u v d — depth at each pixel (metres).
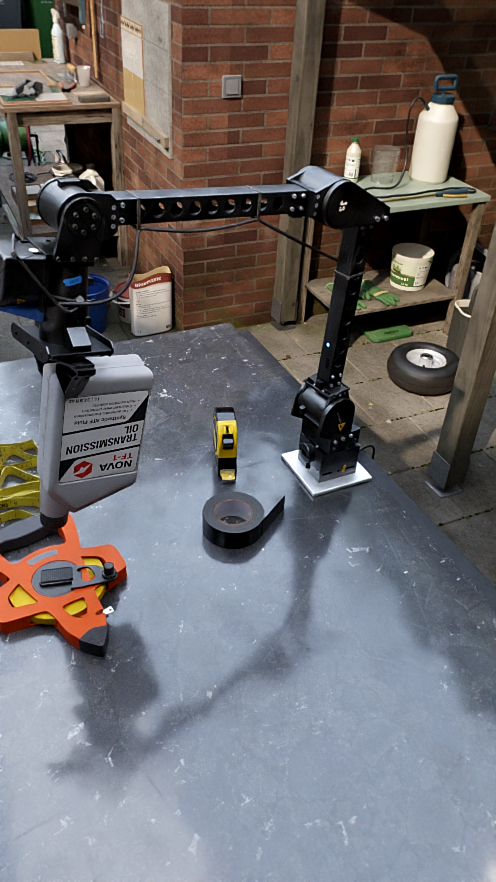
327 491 1.371
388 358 3.266
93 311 3.379
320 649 1.086
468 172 3.654
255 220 0.991
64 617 1.079
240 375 1.702
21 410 1.546
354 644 1.096
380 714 1.004
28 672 1.031
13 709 0.984
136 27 3.131
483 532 2.500
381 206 1.084
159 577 1.185
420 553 1.258
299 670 1.055
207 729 0.973
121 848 0.848
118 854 0.843
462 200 3.189
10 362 1.700
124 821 0.873
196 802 0.895
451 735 0.983
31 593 1.113
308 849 0.857
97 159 4.309
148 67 3.124
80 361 0.897
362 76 3.136
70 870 0.827
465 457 2.562
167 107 3.013
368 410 3.073
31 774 0.913
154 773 0.921
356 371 3.328
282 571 1.209
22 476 1.363
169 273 3.385
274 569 1.211
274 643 1.091
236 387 1.659
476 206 3.268
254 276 3.480
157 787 0.907
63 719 0.975
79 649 1.066
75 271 0.869
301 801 0.902
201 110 2.934
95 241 0.851
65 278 0.867
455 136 3.502
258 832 0.870
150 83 3.143
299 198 1.022
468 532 2.497
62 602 1.102
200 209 0.937
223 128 3.012
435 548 1.269
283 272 3.430
